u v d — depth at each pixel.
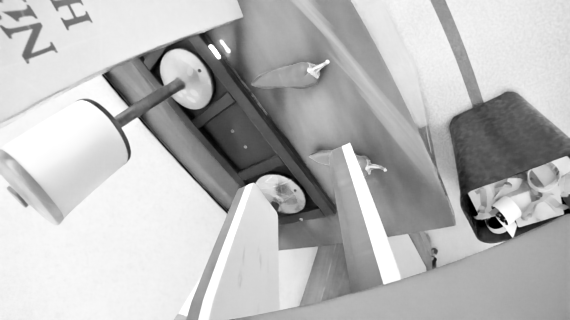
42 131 0.149
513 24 0.715
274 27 0.242
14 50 0.083
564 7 0.623
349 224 0.053
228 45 0.271
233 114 0.322
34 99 0.091
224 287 0.057
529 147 0.600
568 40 0.667
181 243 0.392
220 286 0.056
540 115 0.654
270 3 0.228
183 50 0.274
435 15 0.809
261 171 0.360
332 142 0.307
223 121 0.336
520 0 0.662
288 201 0.366
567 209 0.612
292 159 0.325
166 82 0.306
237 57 0.278
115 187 0.338
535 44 0.720
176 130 0.394
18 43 0.084
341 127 0.289
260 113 0.300
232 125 0.335
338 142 0.304
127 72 0.351
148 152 0.394
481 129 0.813
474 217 0.762
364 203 0.056
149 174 0.385
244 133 0.336
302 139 0.320
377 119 0.267
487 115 0.841
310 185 0.344
